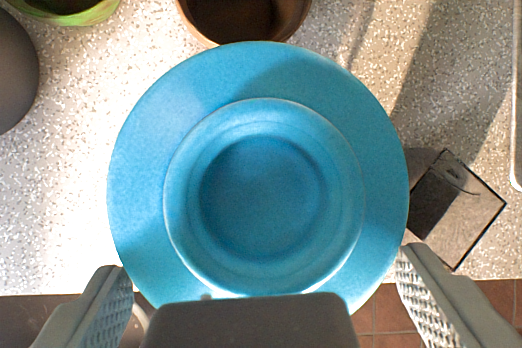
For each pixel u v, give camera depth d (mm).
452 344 120
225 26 446
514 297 1504
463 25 481
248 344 65
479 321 120
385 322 1449
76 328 133
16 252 433
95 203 441
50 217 436
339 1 463
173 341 67
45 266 437
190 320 71
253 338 66
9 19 383
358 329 1439
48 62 430
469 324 119
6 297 1064
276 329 68
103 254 443
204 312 73
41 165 433
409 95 476
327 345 63
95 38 435
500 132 490
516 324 1507
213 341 66
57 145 434
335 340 64
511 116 491
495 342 112
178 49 445
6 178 430
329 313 70
